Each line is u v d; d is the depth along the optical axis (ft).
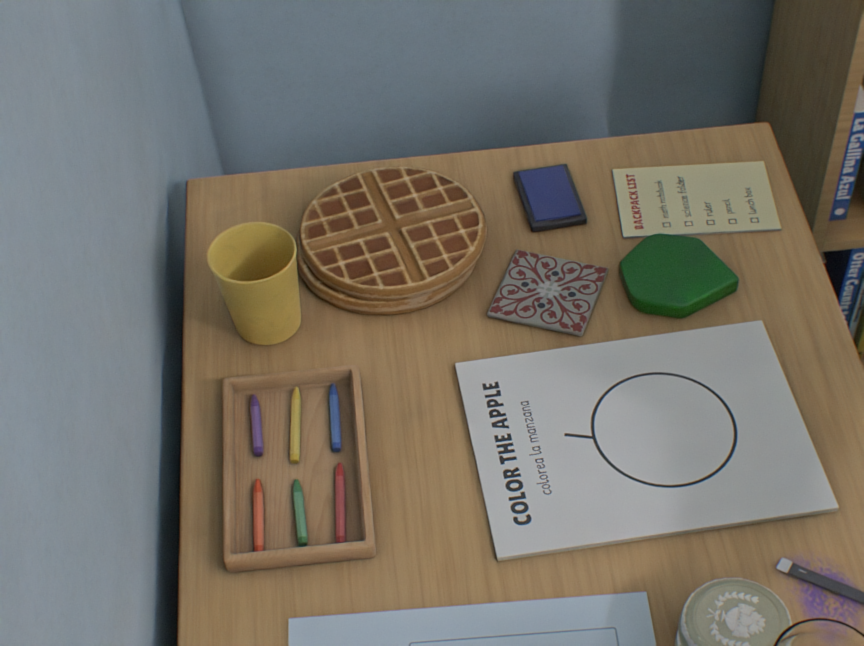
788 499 3.918
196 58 6.183
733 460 4.011
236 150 6.634
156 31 5.151
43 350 3.031
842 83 5.360
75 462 3.195
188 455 4.143
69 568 3.033
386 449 4.121
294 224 4.739
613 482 3.984
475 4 6.090
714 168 4.797
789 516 3.894
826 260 6.690
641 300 4.361
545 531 3.891
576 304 4.412
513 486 3.992
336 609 3.789
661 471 4.000
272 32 6.109
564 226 4.657
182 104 5.602
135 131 4.470
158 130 4.929
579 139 6.782
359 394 4.172
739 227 4.613
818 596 3.739
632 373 4.232
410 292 4.375
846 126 5.503
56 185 3.327
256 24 6.067
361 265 4.438
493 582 3.818
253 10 6.007
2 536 2.586
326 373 4.233
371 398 4.245
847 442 4.055
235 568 3.858
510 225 4.685
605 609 3.741
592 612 3.737
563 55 6.360
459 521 3.949
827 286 4.442
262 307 4.227
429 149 6.744
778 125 6.296
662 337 4.316
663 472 3.997
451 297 4.492
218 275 4.140
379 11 6.072
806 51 5.760
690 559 3.833
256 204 4.810
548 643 3.685
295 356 4.366
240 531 3.942
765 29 6.348
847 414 4.119
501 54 6.322
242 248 4.332
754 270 4.501
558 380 4.229
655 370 4.235
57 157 3.371
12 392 2.760
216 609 3.807
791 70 5.999
